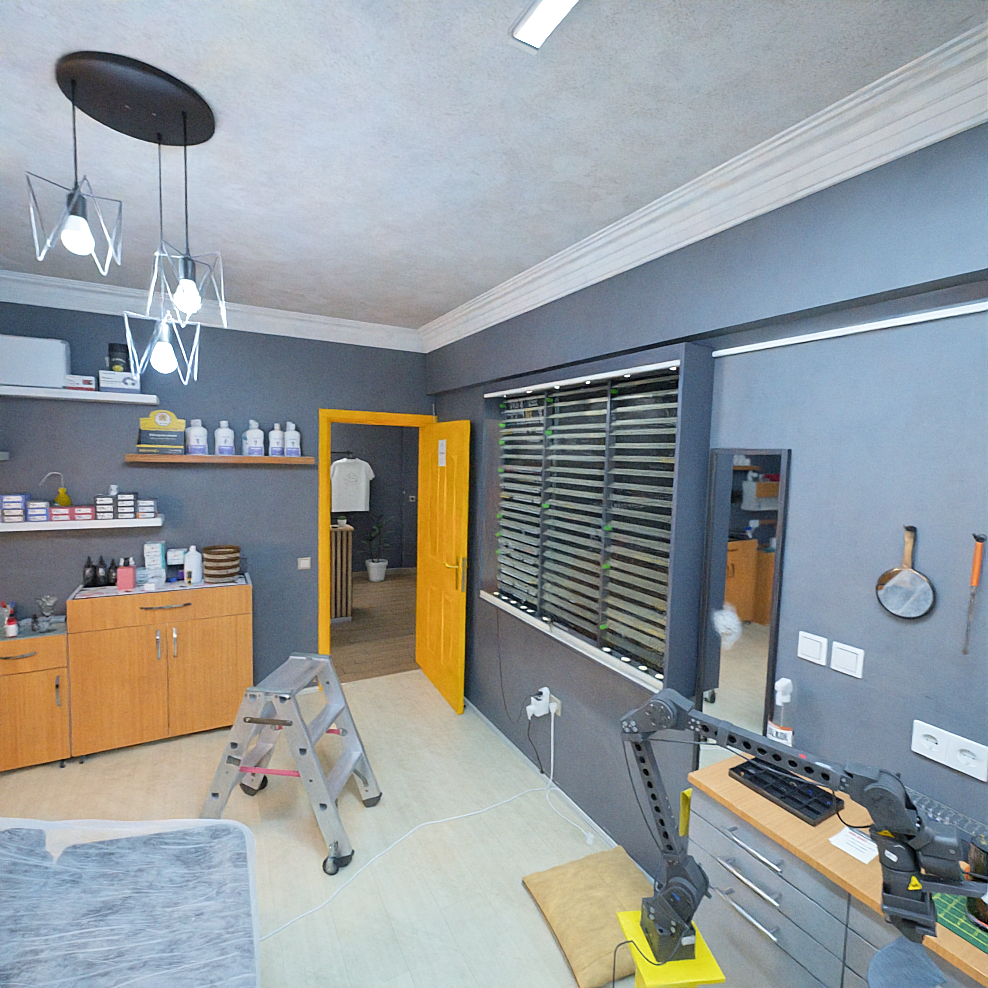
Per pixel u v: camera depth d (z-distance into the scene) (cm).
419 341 403.9
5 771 287.0
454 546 365.2
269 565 369.5
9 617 276.9
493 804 270.7
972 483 127.4
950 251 123.0
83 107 138.8
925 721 136.4
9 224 221.4
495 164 165.3
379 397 397.4
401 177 174.7
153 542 328.4
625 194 182.0
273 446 350.9
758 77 124.6
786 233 157.4
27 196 195.5
